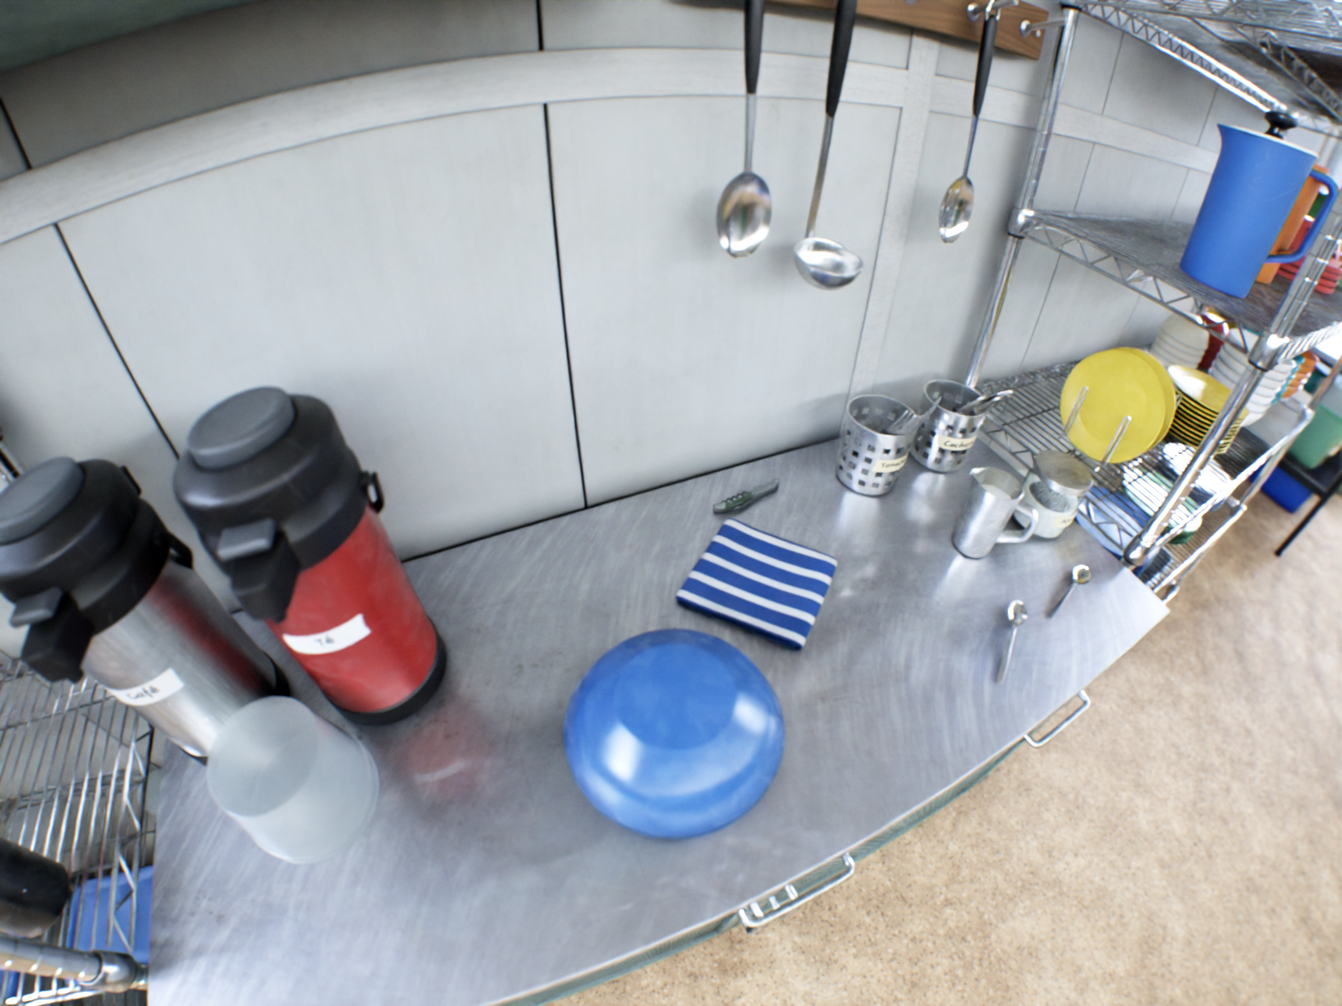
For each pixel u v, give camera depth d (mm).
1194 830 1103
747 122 476
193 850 418
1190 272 572
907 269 765
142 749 730
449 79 404
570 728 512
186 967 337
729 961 1020
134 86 291
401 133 421
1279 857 992
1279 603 1651
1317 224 442
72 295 358
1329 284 670
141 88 295
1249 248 493
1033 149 661
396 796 491
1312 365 936
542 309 596
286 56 336
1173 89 710
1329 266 650
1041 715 548
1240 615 1626
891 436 735
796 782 513
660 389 734
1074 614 648
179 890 386
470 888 432
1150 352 1136
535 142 476
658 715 476
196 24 287
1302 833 1021
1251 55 537
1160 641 1577
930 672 599
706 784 449
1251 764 1206
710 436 825
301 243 442
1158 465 828
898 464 779
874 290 762
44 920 298
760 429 858
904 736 543
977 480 670
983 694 573
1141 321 1177
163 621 380
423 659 550
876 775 514
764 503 806
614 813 466
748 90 454
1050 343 1049
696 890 439
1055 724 1399
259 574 333
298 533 370
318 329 501
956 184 624
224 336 458
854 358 841
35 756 628
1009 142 675
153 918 361
